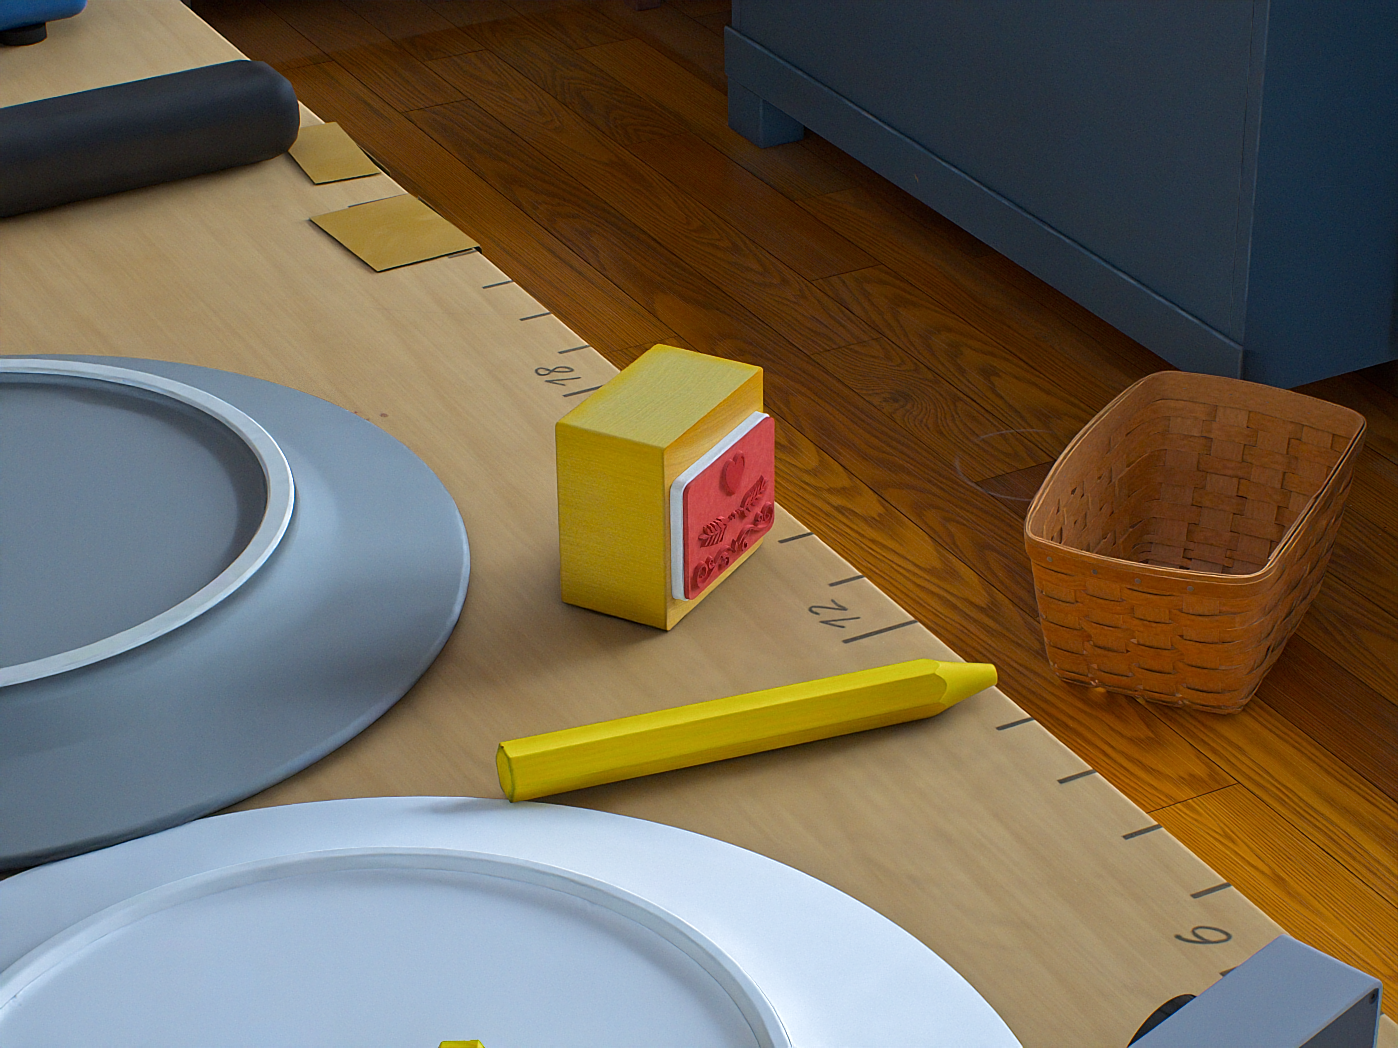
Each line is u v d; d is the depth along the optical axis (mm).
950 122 3068
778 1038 611
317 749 737
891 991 651
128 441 839
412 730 753
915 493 2751
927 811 721
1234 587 2325
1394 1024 653
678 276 3143
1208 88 2686
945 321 3048
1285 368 2768
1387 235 2758
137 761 726
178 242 998
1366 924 2206
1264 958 597
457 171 3379
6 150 1000
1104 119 2834
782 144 3433
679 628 792
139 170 1024
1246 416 2601
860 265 3161
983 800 725
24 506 809
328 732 742
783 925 668
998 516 2714
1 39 1151
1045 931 681
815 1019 631
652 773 732
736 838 713
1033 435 2842
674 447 770
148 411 855
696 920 659
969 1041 641
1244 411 2601
